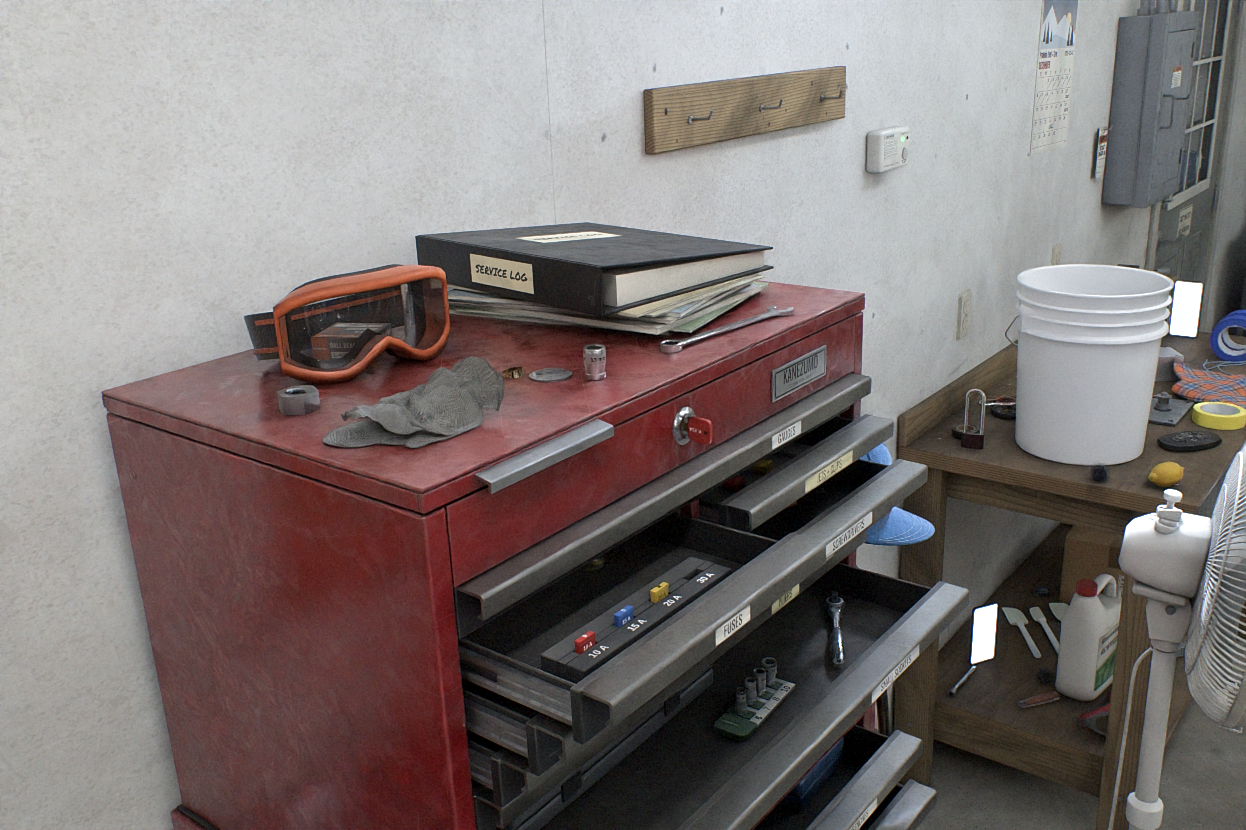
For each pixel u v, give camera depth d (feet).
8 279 3.244
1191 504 7.206
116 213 3.460
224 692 3.433
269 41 3.769
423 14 4.255
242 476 3.022
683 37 5.532
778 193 6.477
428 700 2.782
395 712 2.887
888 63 7.265
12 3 3.129
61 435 3.443
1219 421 8.392
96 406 3.514
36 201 3.268
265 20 3.744
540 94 4.819
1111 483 7.564
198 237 3.687
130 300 3.542
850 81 6.914
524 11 4.663
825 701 3.510
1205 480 7.549
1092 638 8.756
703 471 3.359
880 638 3.847
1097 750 8.387
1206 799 9.017
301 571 2.974
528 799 2.950
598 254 3.792
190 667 3.526
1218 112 14.753
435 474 2.647
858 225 7.320
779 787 3.165
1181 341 10.584
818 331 3.947
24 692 3.489
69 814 3.676
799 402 3.904
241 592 3.199
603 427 2.987
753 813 3.065
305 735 3.203
